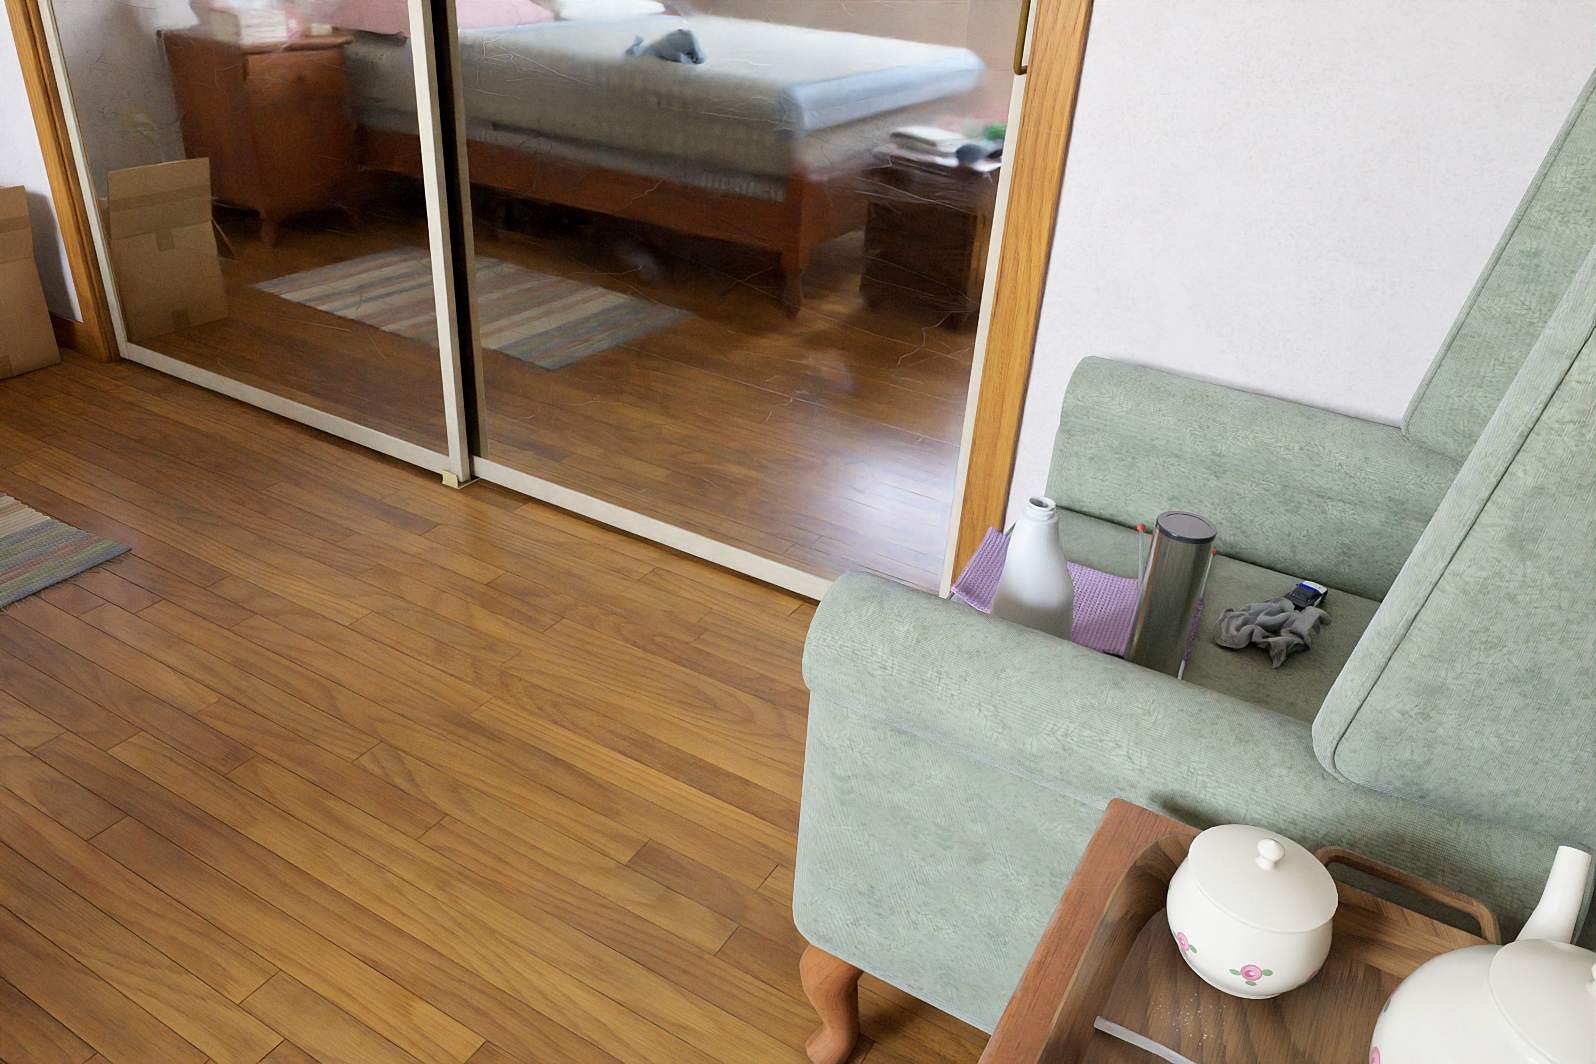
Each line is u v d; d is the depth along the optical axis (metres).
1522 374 0.658
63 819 1.491
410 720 1.710
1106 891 0.718
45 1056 1.199
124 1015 1.247
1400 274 1.337
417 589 2.019
